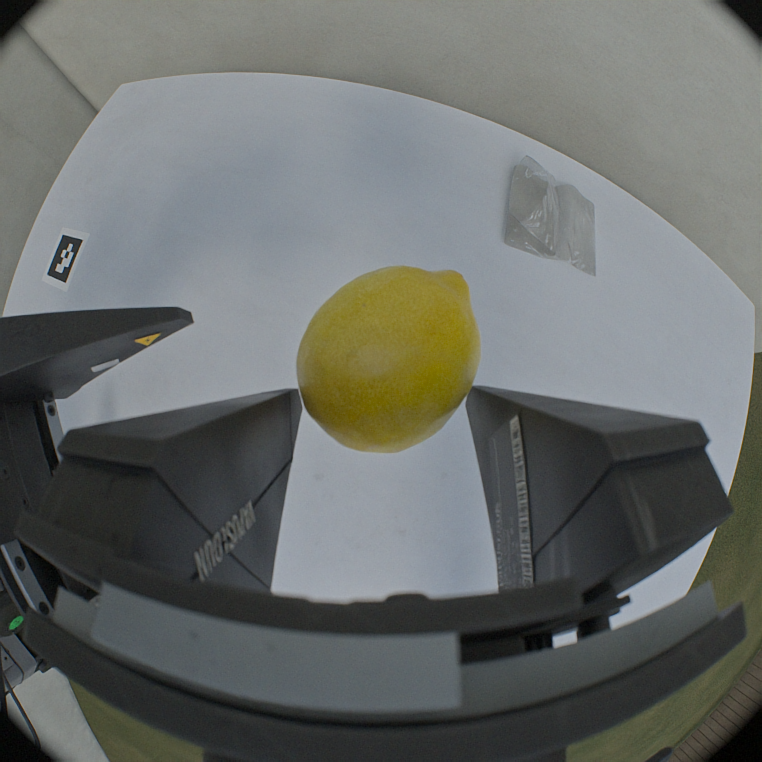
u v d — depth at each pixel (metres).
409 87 0.573
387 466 0.337
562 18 0.265
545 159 0.358
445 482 0.338
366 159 0.350
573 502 0.052
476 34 0.376
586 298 0.351
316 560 0.331
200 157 0.346
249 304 0.340
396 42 0.449
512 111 0.541
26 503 0.078
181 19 0.375
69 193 0.339
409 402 0.101
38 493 0.088
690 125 0.313
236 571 0.066
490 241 0.350
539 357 0.346
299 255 0.343
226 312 0.339
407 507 0.336
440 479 0.338
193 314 0.338
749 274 0.518
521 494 0.076
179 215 0.342
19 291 0.330
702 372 0.353
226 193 0.344
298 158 0.348
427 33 0.407
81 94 0.597
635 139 0.439
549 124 0.530
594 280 0.352
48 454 0.111
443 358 0.101
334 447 0.337
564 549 0.053
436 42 0.425
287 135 0.349
